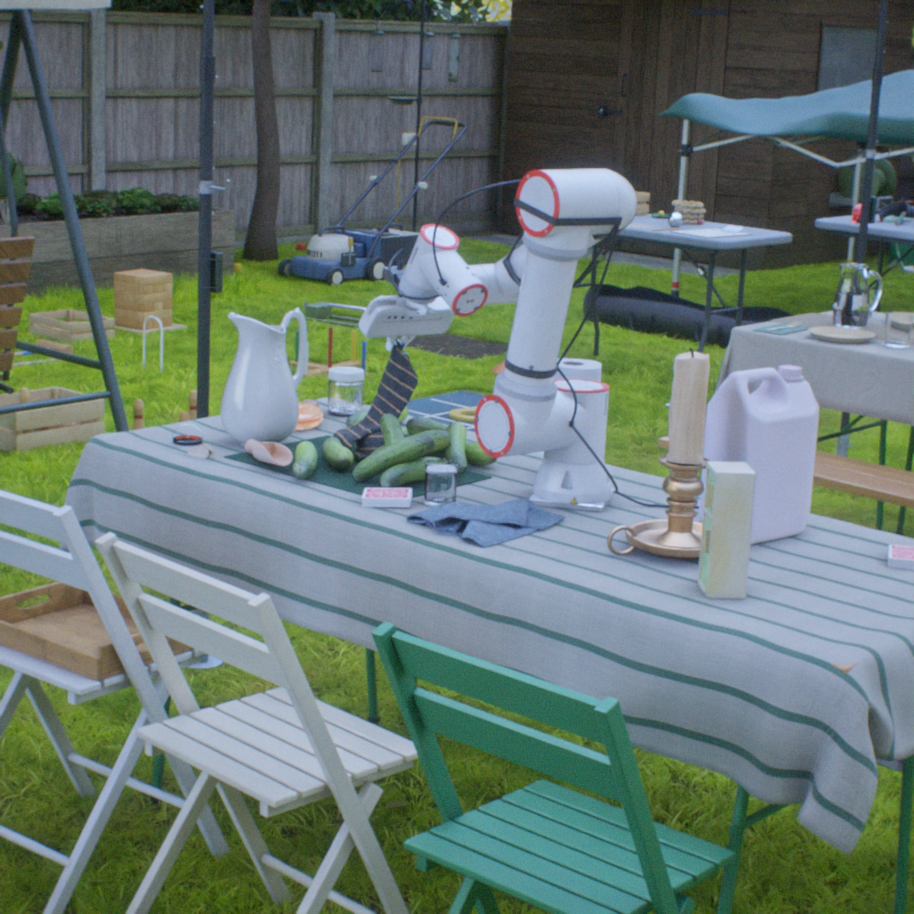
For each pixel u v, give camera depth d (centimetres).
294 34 1246.3
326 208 1292.2
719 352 943.0
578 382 347.4
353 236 1134.6
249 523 346.8
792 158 1258.8
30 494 613.2
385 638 262.1
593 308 903.0
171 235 1063.7
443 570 315.4
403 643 261.6
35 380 803.2
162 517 364.9
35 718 429.5
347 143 1304.2
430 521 325.2
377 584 326.5
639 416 776.2
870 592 301.1
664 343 953.9
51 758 402.1
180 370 824.6
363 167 1320.2
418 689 269.0
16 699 362.9
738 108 1032.4
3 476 638.9
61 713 432.4
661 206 1307.1
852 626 283.4
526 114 1377.8
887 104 997.3
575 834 278.6
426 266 355.7
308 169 1280.7
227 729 312.6
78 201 1065.9
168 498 362.9
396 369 373.0
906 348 534.2
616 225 322.7
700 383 309.4
